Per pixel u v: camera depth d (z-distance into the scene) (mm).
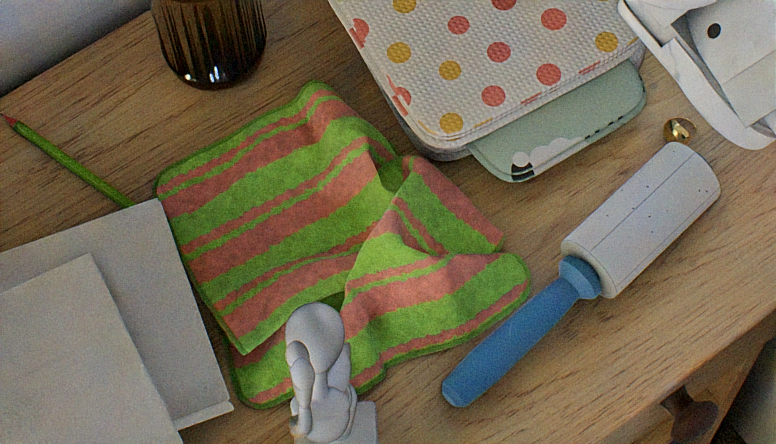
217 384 960
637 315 1022
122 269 1001
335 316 791
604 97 1071
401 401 998
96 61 1130
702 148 1082
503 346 978
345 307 999
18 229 1065
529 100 1061
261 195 1066
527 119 1064
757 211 1057
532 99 1061
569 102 1070
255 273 1036
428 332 1015
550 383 1001
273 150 1079
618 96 1071
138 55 1132
